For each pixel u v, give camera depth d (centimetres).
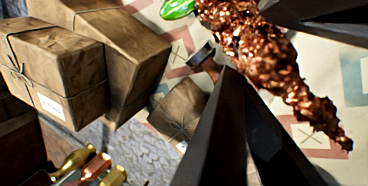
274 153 5.5
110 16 35.1
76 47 27.7
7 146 289.4
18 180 350.7
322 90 29.1
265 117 6.3
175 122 38.6
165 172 204.4
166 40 38.1
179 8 28.5
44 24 33.7
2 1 203.2
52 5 32.6
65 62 25.8
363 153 30.4
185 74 39.6
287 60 5.6
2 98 239.7
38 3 34.1
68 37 30.4
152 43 34.9
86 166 235.3
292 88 6.3
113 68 32.5
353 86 27.0
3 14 214.1
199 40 34.8
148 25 38.5
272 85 5.9
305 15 5.0
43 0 33.1
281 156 5.3
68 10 31.4
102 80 33.2
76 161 234.1
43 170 380.3
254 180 34.3
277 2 5.2
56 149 334.3
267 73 5.4
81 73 28.8
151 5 36.1
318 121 6.2
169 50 37.9
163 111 38.6
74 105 29.6
